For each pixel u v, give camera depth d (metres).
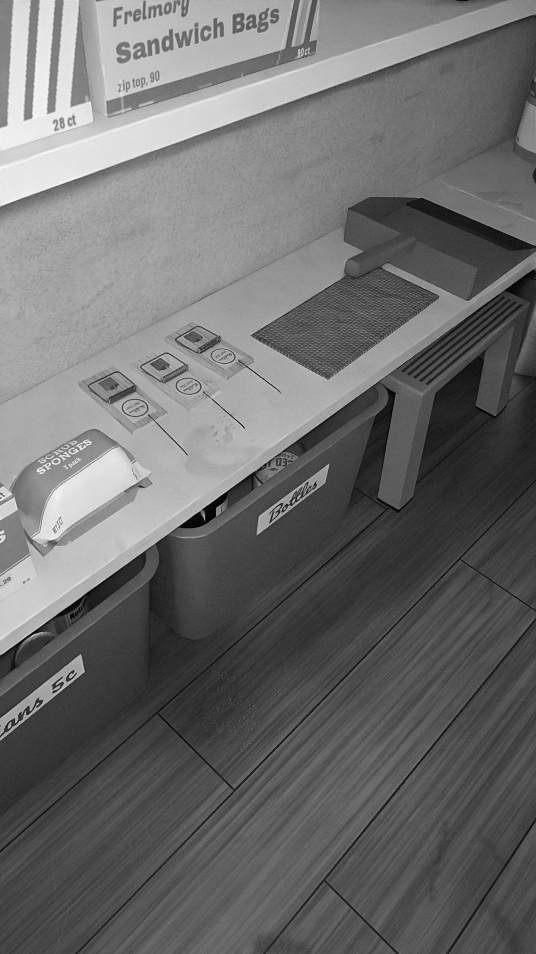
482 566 1.036
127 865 0.751
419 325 0.905
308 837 0.779
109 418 0.762
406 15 0.589
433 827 0.792
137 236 0.789
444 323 0.913
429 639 0.951
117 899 0.730
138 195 0.761
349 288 0.948
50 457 0.632
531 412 1.268
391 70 0.961
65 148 0.395
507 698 0.900
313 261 0.994
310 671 0.910
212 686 0.890
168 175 0.776
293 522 0.918
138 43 0.409
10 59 0.362
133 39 0.405
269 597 0.981
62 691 0.716
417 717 0.877
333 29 0.554
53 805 0.787
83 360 0.827
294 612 0.967
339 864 0.762
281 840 0.775
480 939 0.723
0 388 0.761
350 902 0.739
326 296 0.933
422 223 1.073
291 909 0.732
